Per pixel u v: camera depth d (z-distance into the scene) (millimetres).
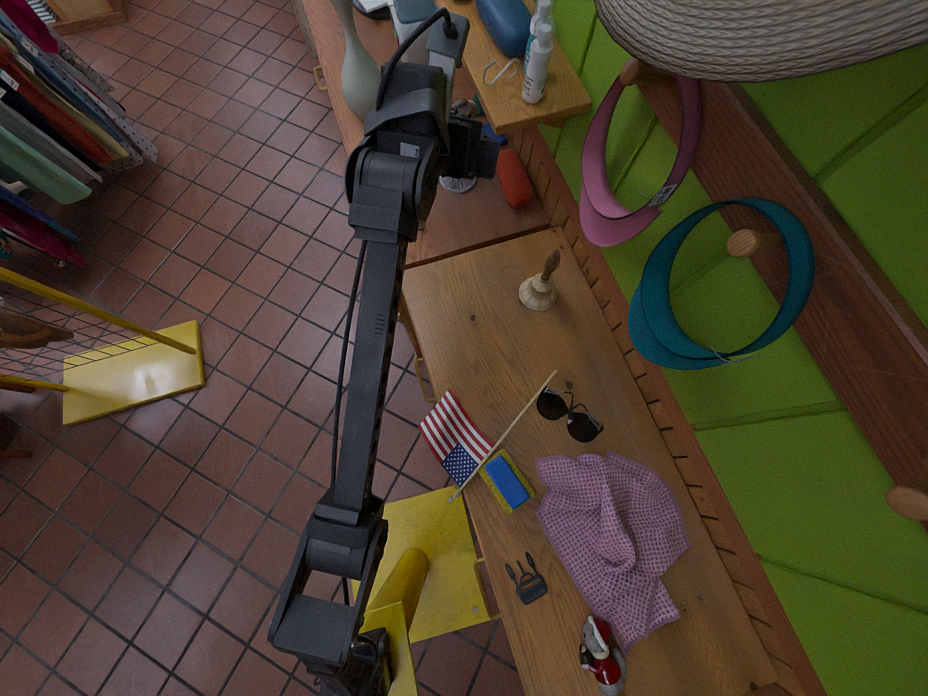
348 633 347
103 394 1609
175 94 2196
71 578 1419
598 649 543
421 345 739
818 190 318
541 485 655
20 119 1334
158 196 1969
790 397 409
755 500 507
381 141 358
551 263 634
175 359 1654
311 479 1519
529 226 868
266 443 1565
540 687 566
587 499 624
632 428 683
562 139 712
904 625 364
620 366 720
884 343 294
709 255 458
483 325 750
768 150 336
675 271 524
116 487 1520
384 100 341
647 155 509
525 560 619
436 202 893
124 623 1371
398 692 713
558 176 772
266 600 1387
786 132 334
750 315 427
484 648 1333
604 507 604
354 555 374
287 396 1626
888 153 273
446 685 1300
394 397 1617
